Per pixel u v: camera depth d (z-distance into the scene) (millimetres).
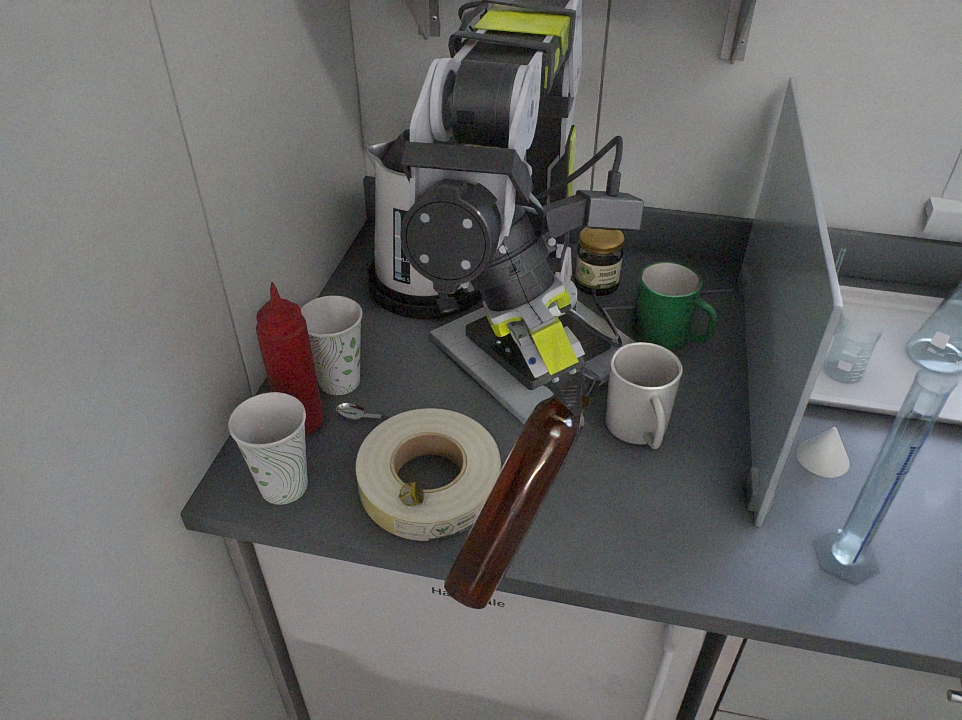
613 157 1183
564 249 923
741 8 990
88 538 714
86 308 667
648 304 1033
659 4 1031
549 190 617
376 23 1130
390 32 1134
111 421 724
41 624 666
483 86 521
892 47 1001
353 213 1269
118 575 769
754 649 879
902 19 977
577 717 1062
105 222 676
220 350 906
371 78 1186
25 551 635
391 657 1068
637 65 1088
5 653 627
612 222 581
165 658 880
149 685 854
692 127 1126
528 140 548
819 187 1141
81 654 727
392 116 1219
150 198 734
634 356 948
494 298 590
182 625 908
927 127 1054
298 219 1065
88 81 629
